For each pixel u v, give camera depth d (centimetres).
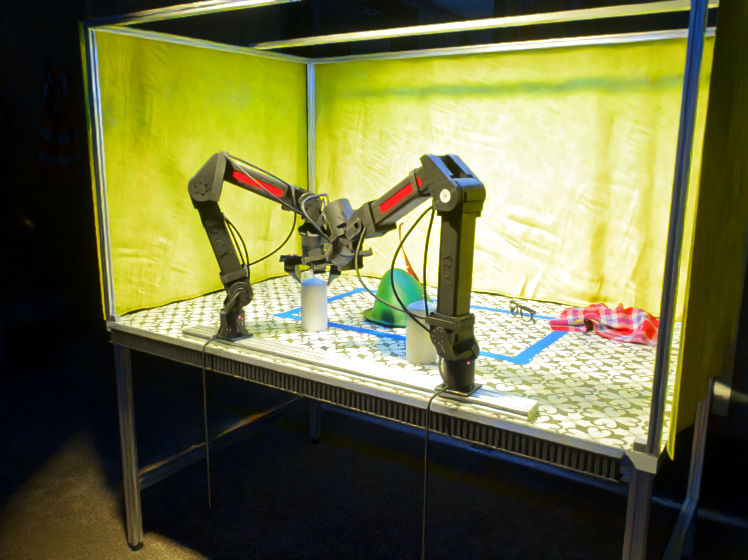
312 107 241.6
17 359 365.2
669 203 182.7
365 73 230.8
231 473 241.9
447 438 272.0
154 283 195.9
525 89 200.5
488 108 208.8
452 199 117.3
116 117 179.1
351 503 222.5
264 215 232.8
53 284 451.2
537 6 290.0
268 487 232.4
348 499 225.4
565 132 196.3
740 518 215.5
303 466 247.6
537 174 203.2
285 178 239.2
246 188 152.4
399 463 250.4
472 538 203.4
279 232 241.1
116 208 181.9
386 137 229.6
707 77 173.2
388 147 229.7
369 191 238.2
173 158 197.1
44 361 362.2
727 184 119.2
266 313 190.7
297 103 239.2
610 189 192.6
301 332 172.0
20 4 410.6
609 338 168.2
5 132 406.7
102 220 175.4
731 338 165.1
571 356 154.4
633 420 118.9
